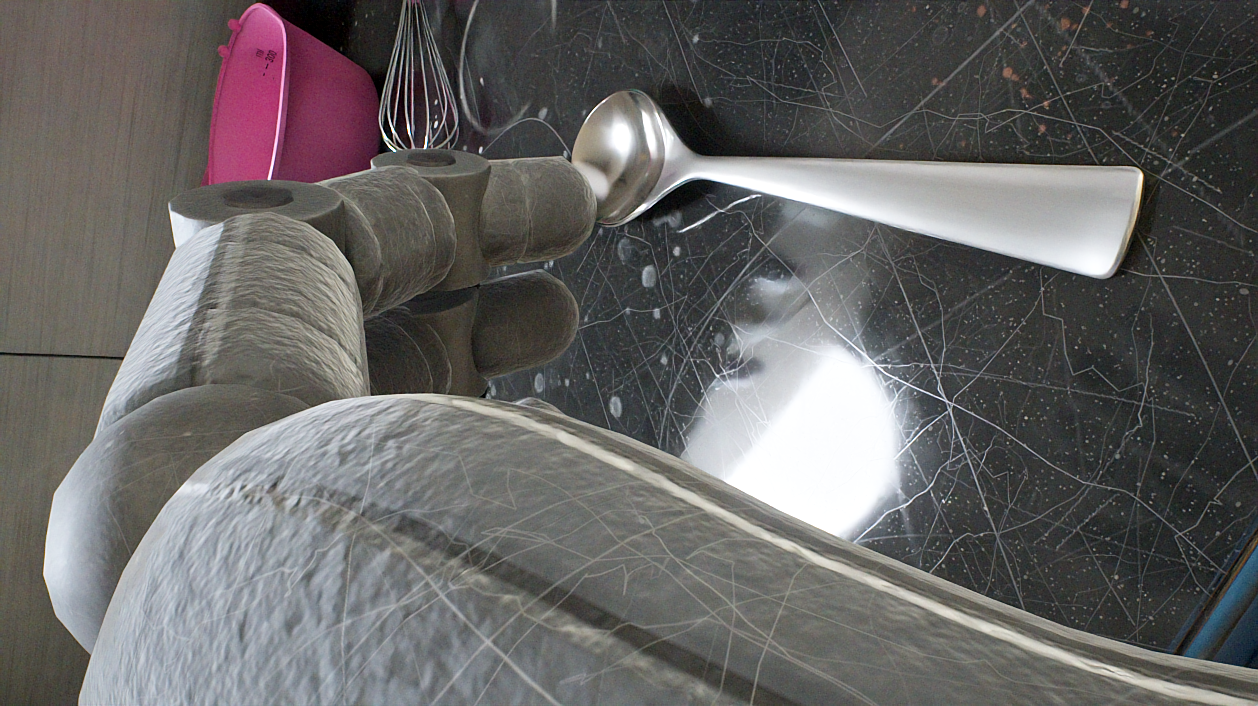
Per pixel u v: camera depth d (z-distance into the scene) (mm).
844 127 228
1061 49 185
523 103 353
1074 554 178
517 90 357
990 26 198
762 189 229
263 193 87
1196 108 165
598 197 298
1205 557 160
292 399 53
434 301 121
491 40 375
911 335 210
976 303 197
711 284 264
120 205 567
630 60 300
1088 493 177
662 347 280
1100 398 176
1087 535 176
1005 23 195
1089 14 181
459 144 394
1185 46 167
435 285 109
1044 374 185
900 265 213
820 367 230
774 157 226
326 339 62
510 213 110
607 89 309
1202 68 164
